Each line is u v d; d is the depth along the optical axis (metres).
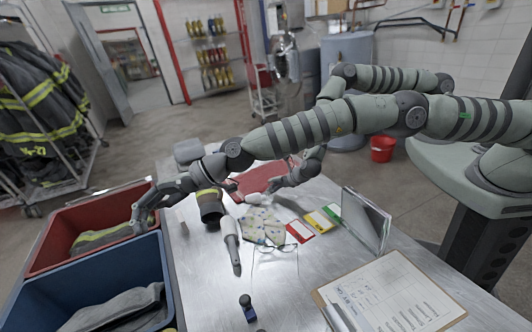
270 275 0.740
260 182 1.150
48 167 2.611
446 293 0.632
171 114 5.492
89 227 1.443
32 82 2.305
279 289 0.698
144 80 10.139
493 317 0.581
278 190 1.097
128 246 1.079
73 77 3.434
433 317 0.588
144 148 4.023
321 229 0.867
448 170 0.815
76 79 3.466
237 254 0.779
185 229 0.923
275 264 0.771
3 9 3.213
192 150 1.317
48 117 2.441
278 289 0.699
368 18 3.211
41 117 2.464
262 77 3.867
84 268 1.031
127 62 9.808
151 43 5.424
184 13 5.462
